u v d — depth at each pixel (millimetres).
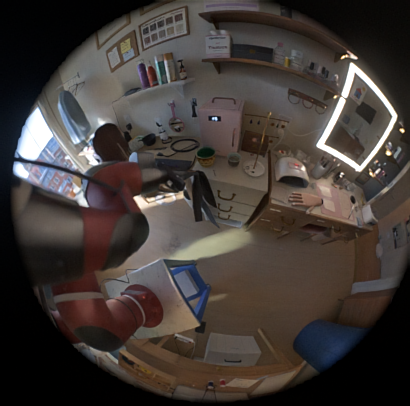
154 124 790
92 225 63
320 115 391
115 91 482
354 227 423
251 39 185
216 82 451
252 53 213
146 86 424
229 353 376
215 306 838
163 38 187
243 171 580
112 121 775
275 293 857
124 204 127
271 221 692
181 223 1280
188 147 758
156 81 407
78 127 482
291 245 1095
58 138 474
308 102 371
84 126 522
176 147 768
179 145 778
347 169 546
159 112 684
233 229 1231
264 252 1089
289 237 1142
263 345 521
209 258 1089
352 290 550
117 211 104
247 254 1092
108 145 386
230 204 735
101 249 67
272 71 314
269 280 937
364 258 733
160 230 1241
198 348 551
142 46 201
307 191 557
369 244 809
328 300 644
